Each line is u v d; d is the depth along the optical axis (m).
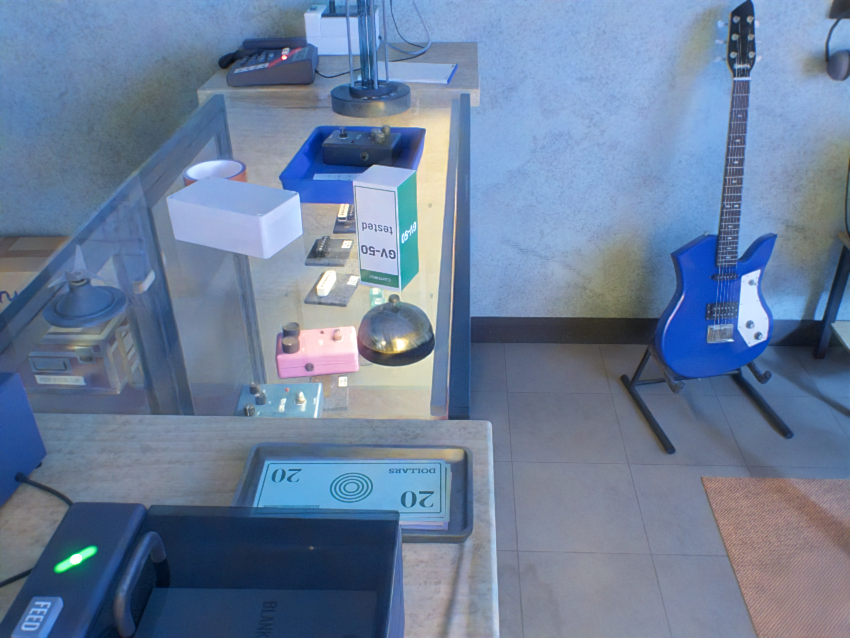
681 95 2.140
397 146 1.307
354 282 1.478
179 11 2.087
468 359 0.844
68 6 2.093
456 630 0.548
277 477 0.670
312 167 1.306
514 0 2.034
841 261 2.306
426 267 1.935
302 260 1.941
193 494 0.666
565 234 2.370
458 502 0.647
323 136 1.382
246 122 1.766
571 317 2.518
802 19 2.025
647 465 2.071
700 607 1.691
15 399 0.655
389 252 0.929
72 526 0.482
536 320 2.529
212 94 1.736
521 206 2.330
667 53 2.084
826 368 2.427
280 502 0.645
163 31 2.116
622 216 2.331
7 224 2.441
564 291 2.472
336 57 1.966
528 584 1.750
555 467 2.071
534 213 2.340
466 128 1.502
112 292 0.923
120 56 2.156
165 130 2.259
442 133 1.758
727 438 2.157
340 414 2.015
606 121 2.186
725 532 1.866
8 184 2.370
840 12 1.999
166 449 0.715
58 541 0.471
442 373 0.829
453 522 0.628
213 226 1.045
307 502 0.645
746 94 1.980
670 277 2.429
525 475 2.047
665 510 1.933
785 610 1.677
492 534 0.623
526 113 2.185
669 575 1.765
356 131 1.342
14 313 0.942
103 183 2.354
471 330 2.560
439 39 2.093
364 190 0.900
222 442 0.722
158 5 2.081
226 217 1.027
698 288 2.109
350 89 1.563
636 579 1.757
